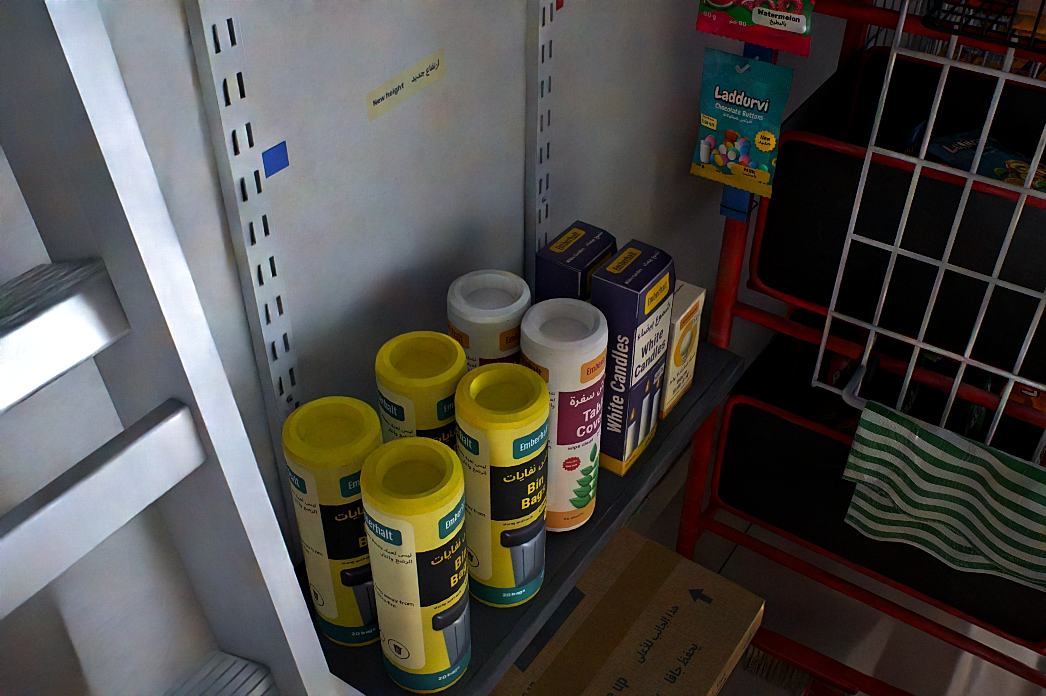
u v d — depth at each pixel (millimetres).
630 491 906
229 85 602
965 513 1104
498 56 849
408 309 873
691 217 1369
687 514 1494
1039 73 1814
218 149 623
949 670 1508
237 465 434
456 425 716
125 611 710
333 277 771
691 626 1177
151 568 717
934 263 1038
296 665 506
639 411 891
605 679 1123
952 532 1134
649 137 1162
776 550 1450
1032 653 1531
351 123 725
